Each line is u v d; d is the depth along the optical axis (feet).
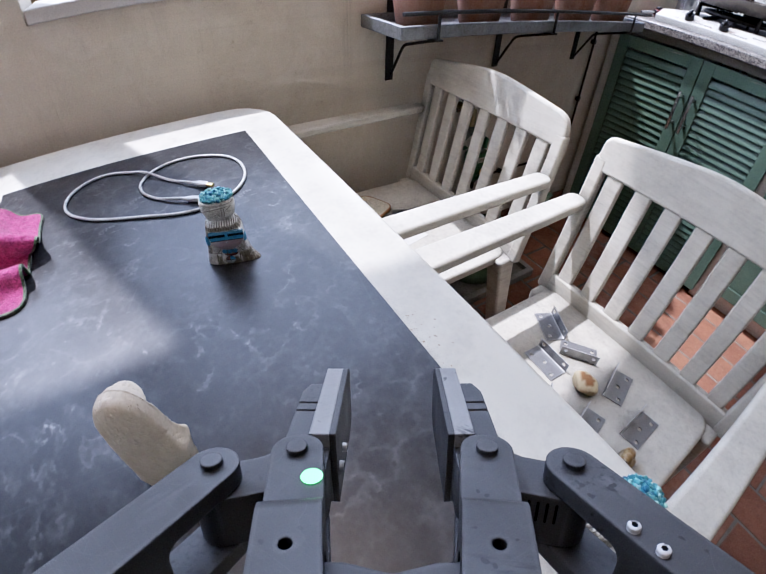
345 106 3.700
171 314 1.431
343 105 3.683
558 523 0.272
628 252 5.741
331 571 0.211
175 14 2.566
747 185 4.027
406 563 0.888
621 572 0.219
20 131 2.450
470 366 1.313
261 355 1.316
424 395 1.226
